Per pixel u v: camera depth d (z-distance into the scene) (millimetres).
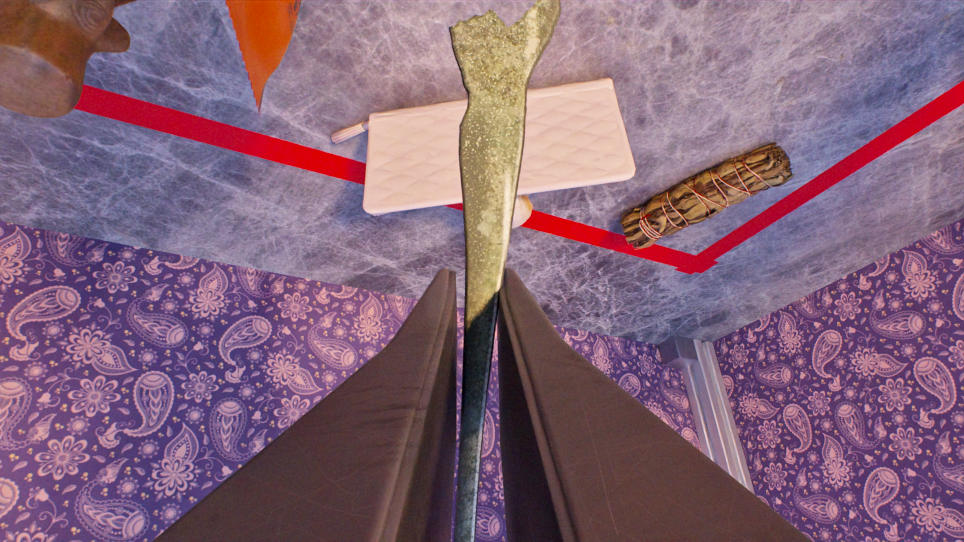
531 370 66
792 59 443
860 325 727
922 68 459
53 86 231
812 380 766
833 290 765
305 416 58
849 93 477
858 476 694
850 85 470
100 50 257
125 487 498
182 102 441
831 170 563
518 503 71
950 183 594
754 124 502
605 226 621
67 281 551
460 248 640
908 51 444
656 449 53
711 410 848
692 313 823
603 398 61
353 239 611
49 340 522
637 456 52
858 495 690
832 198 604
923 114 504
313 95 443
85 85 421
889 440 673
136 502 496
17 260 539
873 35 429
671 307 802
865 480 687
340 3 379
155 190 525
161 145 478
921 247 683
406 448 54
